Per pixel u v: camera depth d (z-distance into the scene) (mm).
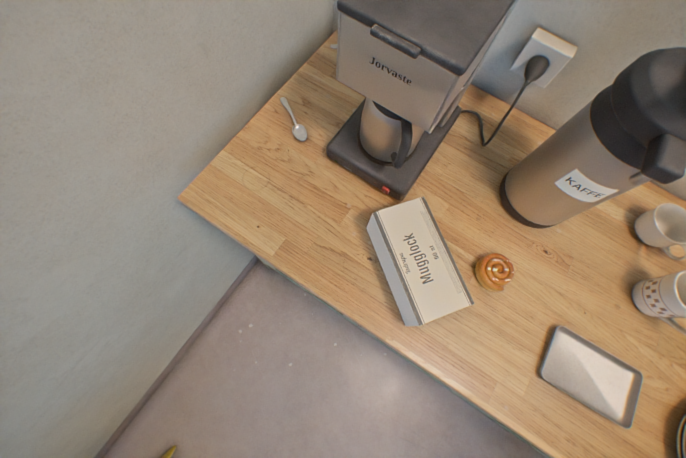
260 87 766
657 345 612
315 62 779
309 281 606
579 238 674
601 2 532
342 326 1447
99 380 886
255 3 604
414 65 376
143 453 1243
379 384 1380
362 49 401
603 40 572
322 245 631
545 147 555
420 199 579
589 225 686
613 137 428
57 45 377
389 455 1297
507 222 675
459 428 1346
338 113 735
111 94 465
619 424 548
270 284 1486
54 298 586
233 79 669
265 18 650
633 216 700
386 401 1360
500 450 1330
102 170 523
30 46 356
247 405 1320
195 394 1320
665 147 368
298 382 1361
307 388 1356
